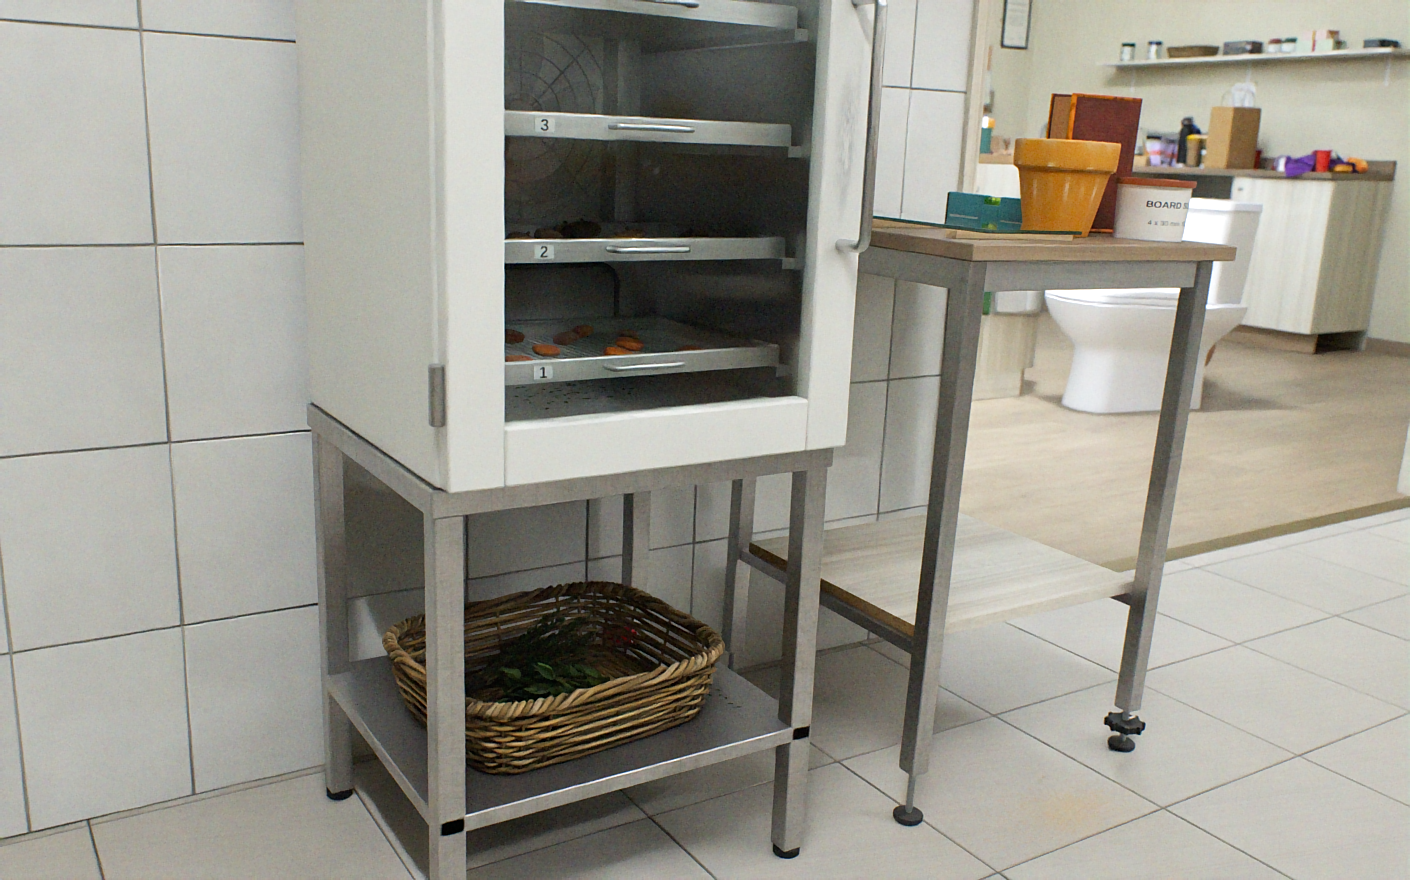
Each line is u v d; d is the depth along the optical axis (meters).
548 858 1.576
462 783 1.304
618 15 1.279
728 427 1.340
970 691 2.115
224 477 1.619
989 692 2.113
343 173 1.362
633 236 1.368
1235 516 3.238
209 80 1.501
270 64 1.534
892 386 2.208
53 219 1.446
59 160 1.436
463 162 1.115
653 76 1.623
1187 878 1.580
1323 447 4.088
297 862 1.548
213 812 1.656
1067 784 1.809
